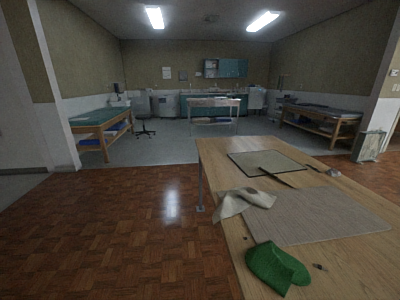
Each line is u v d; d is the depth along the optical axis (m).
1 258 1.194
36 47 1.859
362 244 0.482
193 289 1.035
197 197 1.916
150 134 4.333
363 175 2.311
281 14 3.579
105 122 2.691
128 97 6.206
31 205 1.766
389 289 0.367
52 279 1.072
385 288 0.370
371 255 0.448
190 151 3.221
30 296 0.974
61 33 2.647
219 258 1.230
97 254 1.253
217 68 5.911
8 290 0.998
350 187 0.759
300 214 0.602
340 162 2.714
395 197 1.836
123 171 2.496
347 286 0.379
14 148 2.265
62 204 1.790
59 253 1.251
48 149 2.331
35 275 1.091
